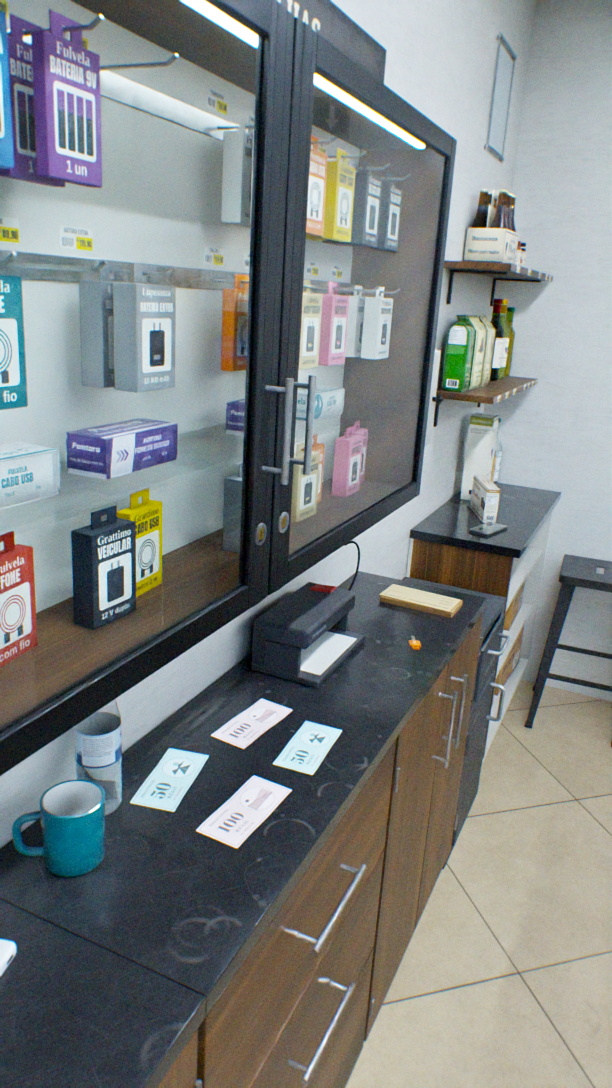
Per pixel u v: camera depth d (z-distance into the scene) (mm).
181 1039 813
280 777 1243
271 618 1555
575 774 2881
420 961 2024
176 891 996
